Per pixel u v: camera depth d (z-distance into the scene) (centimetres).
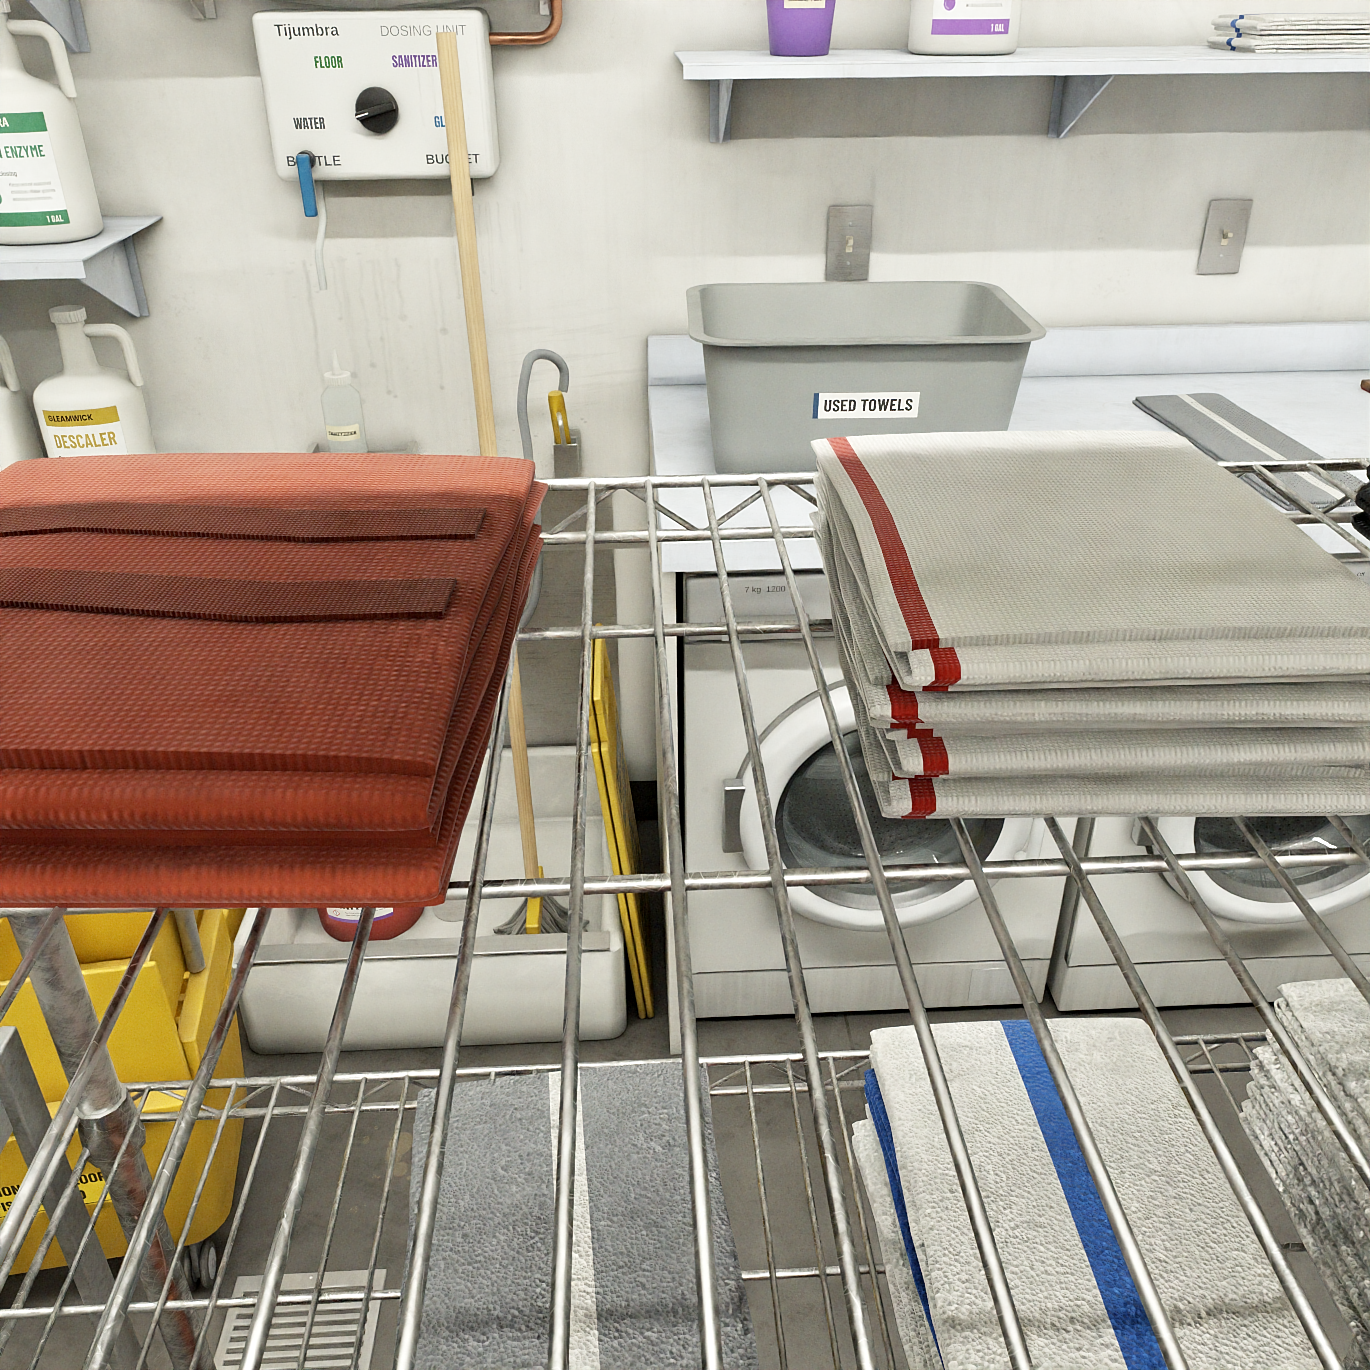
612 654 234.1
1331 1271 62.7
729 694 172.8
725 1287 55.6
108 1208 152.1
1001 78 187.9
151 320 199.3
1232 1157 24.1
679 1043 198.2
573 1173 24.0
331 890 29.4
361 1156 182.7
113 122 184.6
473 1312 54.5
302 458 45.8
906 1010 207.6
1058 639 31.3
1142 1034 65.7
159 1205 23.4
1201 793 32.9
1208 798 32.9
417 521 39.7
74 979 68.3
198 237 193.3
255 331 201.0
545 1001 197.0
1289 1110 66.0
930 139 191.7
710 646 168.8
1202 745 32.3
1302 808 32.9
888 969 200.9
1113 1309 52.0
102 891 29.5
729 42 183.5
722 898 191.3
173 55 180.6
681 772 192.1
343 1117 189.0
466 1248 57.2
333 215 192.7
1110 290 204.9
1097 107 190.6
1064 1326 51.3
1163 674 30.7
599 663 185.5
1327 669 30.8
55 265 162.3
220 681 31.2
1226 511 38.0
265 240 194.1
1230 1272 53.5
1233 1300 52.4
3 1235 22.8
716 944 196.0
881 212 196.7
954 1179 57.7
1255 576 33.9
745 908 192.5
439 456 46.2
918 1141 59.7
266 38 170.5
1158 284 204.8
